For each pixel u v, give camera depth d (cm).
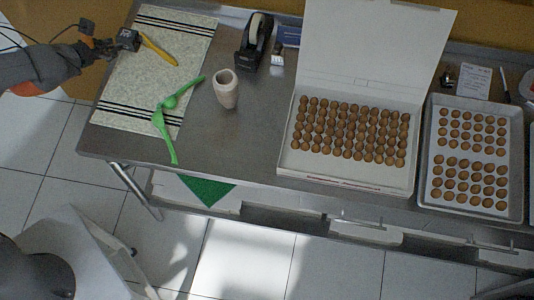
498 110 143.5
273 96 145.8
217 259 216.2
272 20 149.5
